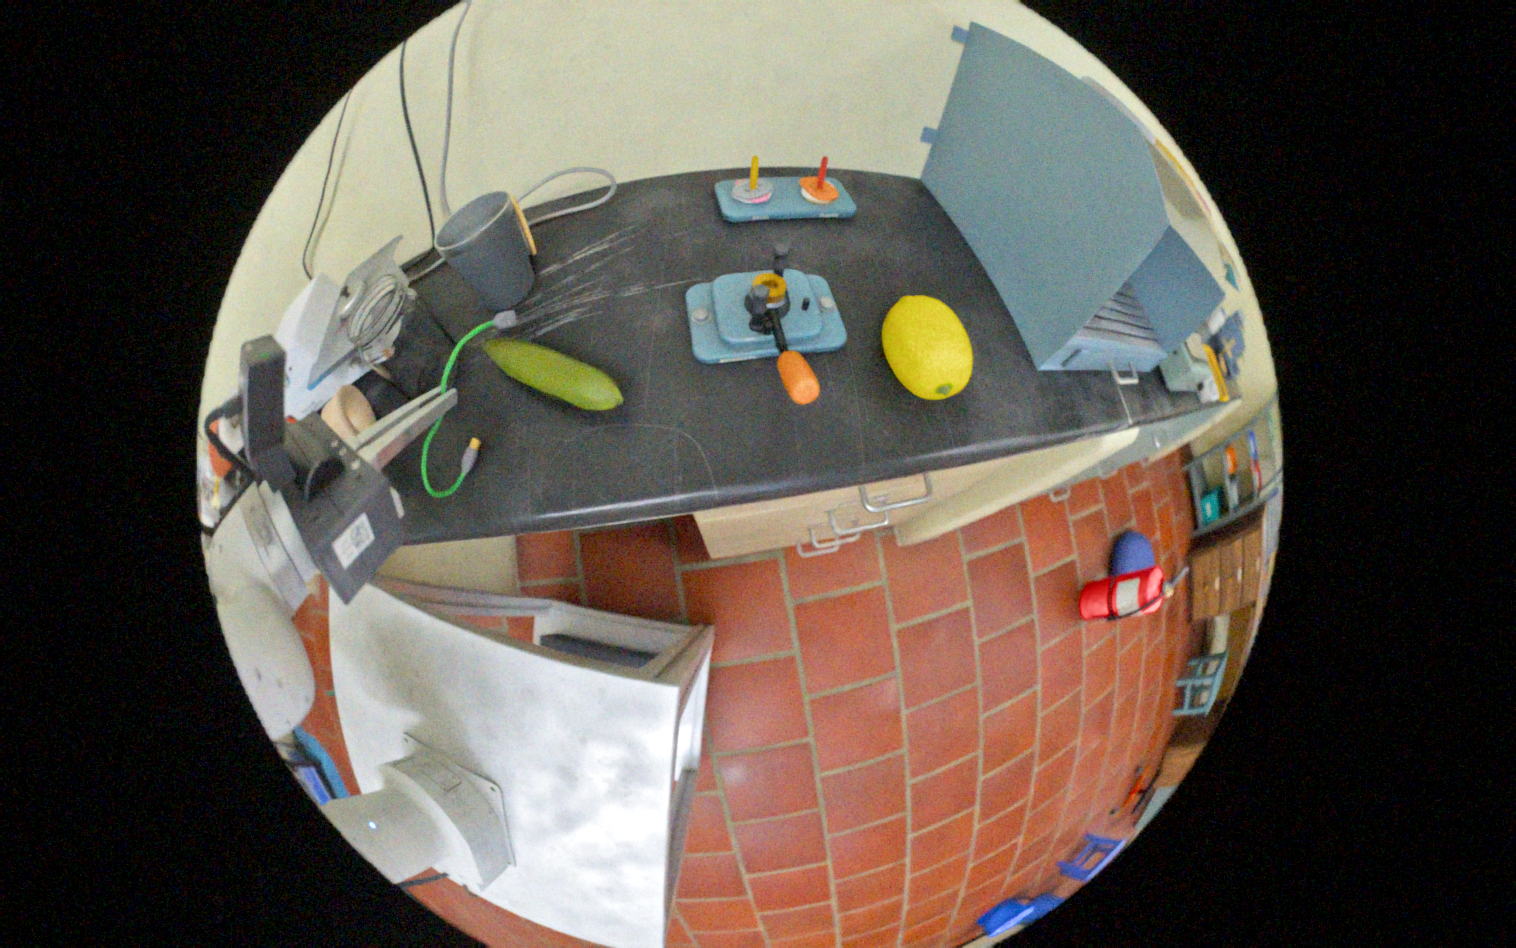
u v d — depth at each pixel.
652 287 0.371
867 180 0.447
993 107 0.240
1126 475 1.196
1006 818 0.774
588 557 1.076
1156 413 0.362
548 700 0.260
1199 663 0.713
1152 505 1.156
